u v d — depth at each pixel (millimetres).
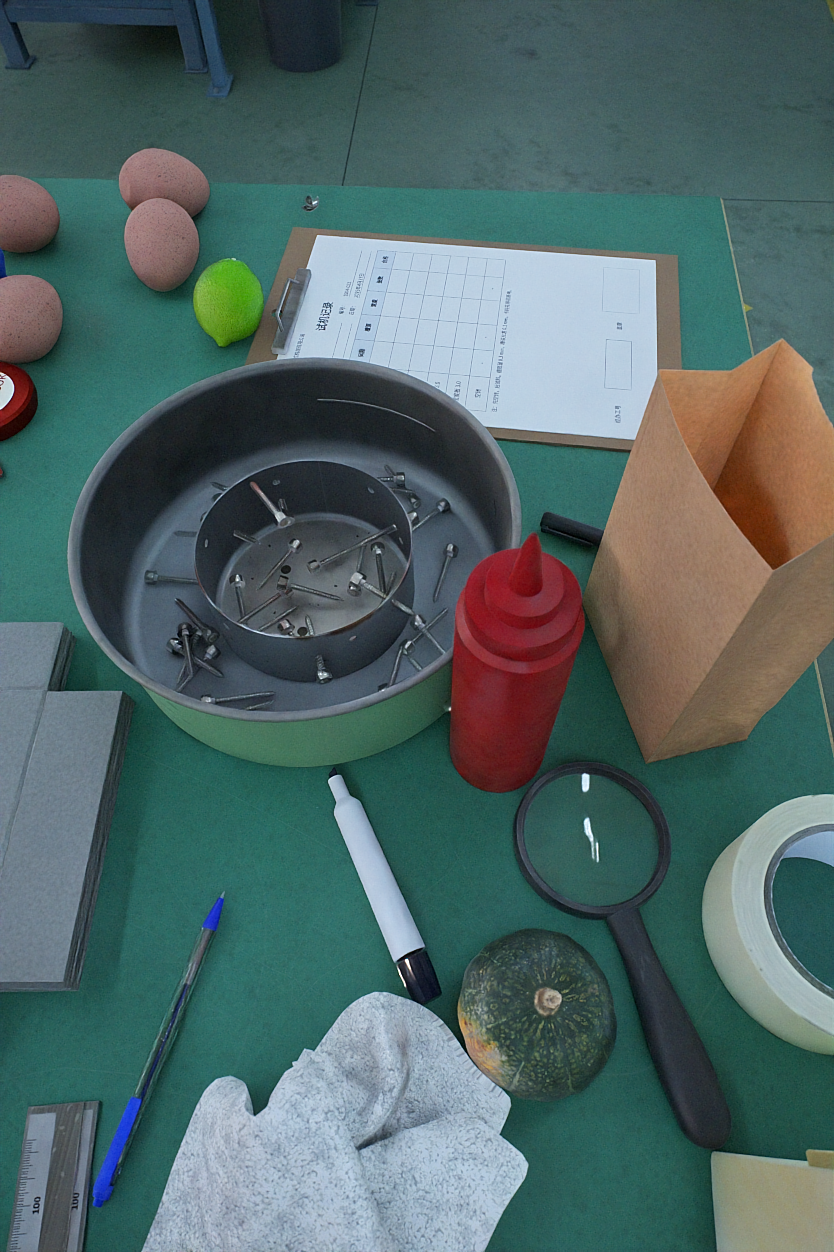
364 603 526
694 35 2551
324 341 651
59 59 2515
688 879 437
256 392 531
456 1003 407
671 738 451
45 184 770
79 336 662
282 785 466
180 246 655
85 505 463
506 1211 364
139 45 2555
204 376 637
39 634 494
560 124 2302
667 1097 379
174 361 646
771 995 367
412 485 577
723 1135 364
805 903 430
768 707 438
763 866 391
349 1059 386
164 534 555
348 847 437
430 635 503
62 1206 363
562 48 2519
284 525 501
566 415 607
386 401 534
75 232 732
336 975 414
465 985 380
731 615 338
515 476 582
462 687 372
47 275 702
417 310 669
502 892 435
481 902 432
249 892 436
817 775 466
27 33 2600
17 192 670
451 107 2354
